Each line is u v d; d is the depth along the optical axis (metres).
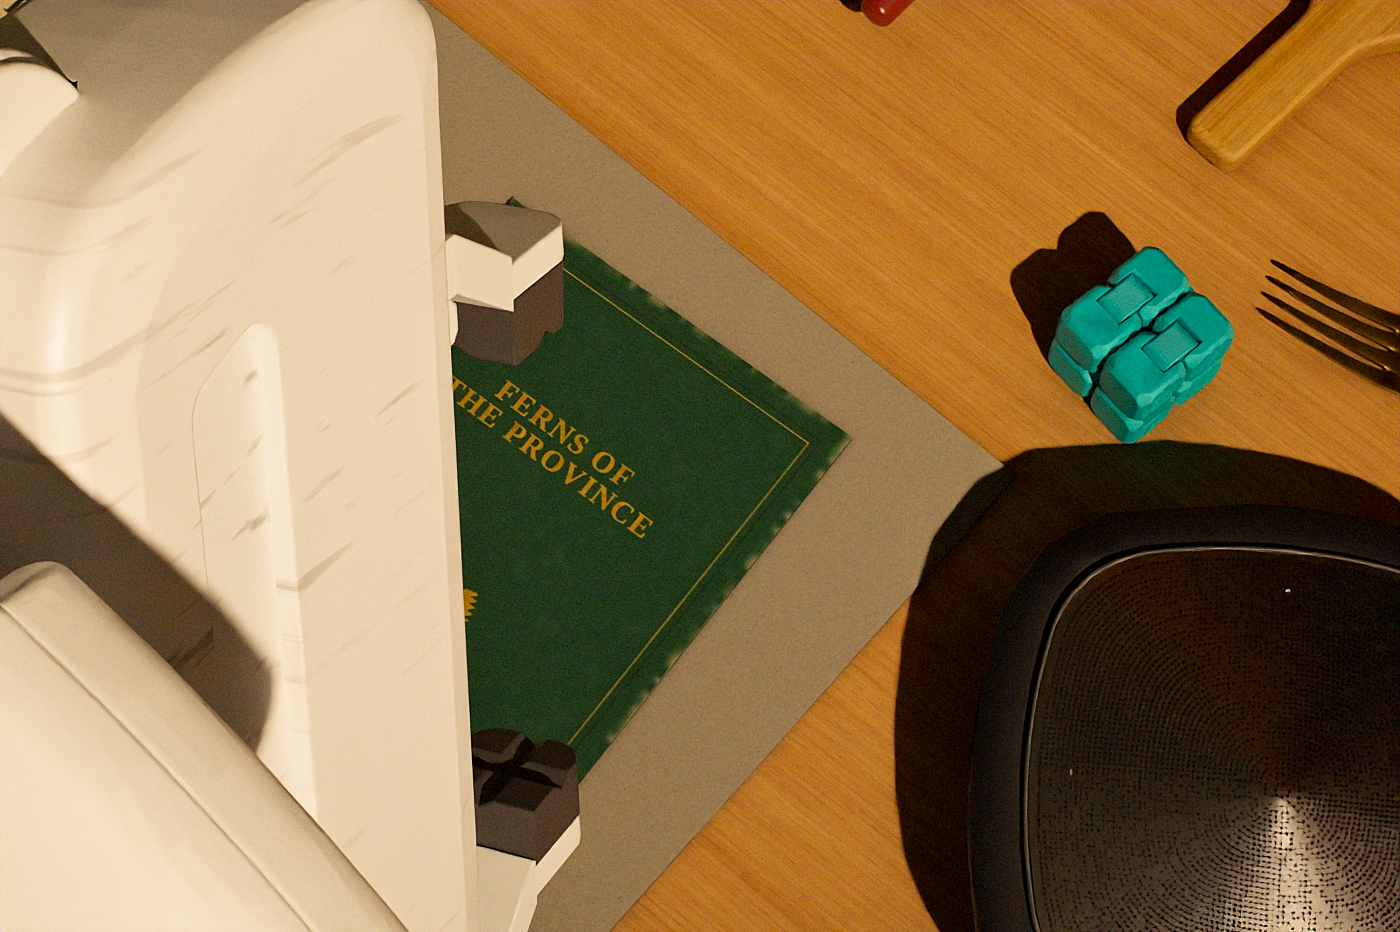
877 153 0.917
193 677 0.277
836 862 0.834
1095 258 0.902
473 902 0.350
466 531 0.867
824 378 0.886
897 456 0.876
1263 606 0.797
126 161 0.255
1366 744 0.781
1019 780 0.785
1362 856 0.774
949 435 0.878
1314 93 0.913
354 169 0.288
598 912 0.826
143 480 0.261
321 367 0.289
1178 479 0.875
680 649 0.852
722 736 0.845
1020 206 0.909
